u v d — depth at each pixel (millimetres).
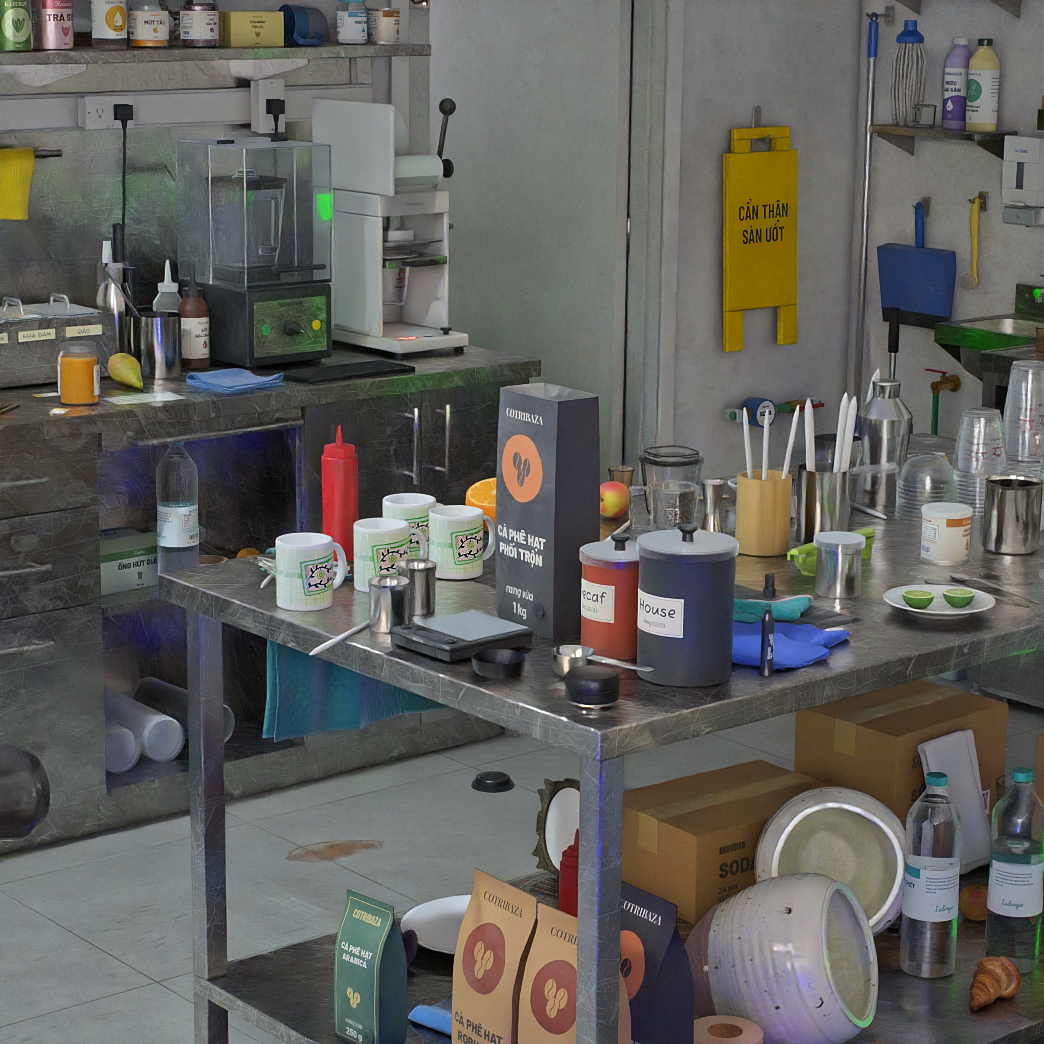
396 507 3842
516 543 3491
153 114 5637
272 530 5490
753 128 6850
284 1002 3843
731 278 6872
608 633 3365
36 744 5071
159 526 5248
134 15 5409
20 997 4442
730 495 4393
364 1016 3665
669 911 3364
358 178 5688
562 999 3296
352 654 3442
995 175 6794
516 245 7139
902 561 3933
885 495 4323
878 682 3381
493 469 5715
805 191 7063
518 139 7070
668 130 6673
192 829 3889
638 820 4246
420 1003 3845
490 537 3857
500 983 3395
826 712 4499
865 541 3931
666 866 4201
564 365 7044
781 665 3326
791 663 3351
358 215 5708
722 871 4178
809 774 4533
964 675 6433
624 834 4282
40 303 5573
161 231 5739
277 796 5503
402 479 5551
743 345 7014
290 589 3595
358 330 5767
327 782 5599
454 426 5619
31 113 5443
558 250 6998
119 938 4709
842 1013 3579
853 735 4440
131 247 5696
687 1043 3418
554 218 6993
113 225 5477
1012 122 6727
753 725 6044
